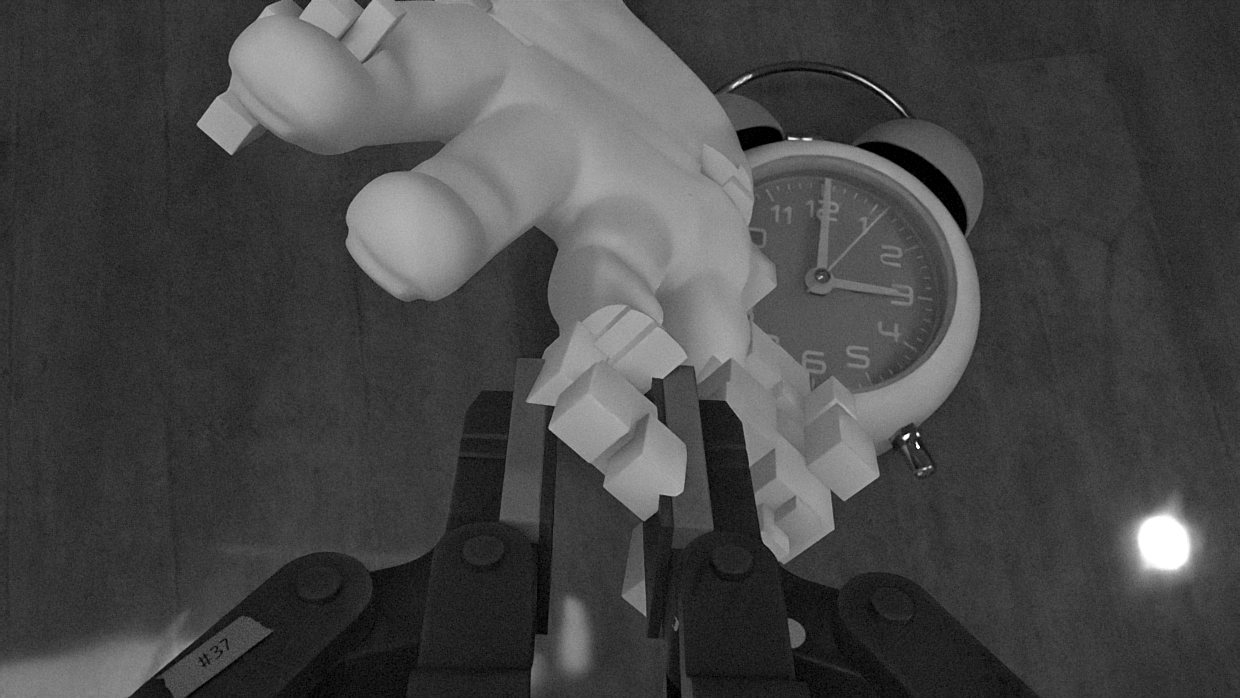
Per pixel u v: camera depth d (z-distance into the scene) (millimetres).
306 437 387
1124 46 449
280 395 391
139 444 383
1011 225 423
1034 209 426
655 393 153
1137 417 402
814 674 121
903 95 438
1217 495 395
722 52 440
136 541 374
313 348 396
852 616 120
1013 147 433
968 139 433
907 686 112
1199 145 437
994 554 385
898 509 389
